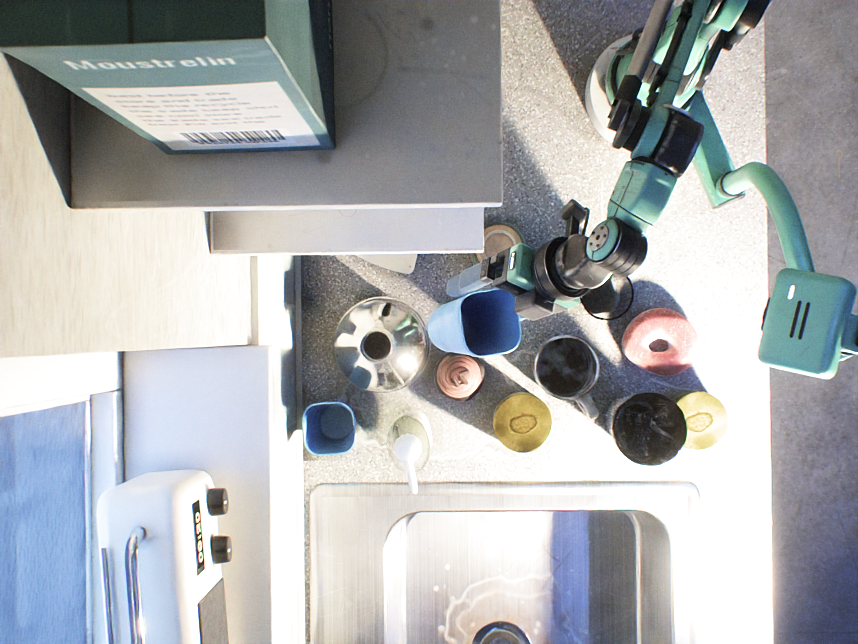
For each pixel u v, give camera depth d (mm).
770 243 2365
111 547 1005
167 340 834
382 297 1467
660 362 1437
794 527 2359
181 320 878
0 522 920
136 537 983
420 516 1636
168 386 1160
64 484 1072
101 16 386
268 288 1250
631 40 1364
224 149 608
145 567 1004
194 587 1018
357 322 1395
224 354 1159
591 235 959
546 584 1631
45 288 585
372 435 1468
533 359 1408
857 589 2356
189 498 1026
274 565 1162
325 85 577
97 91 462
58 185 606
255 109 505
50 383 954
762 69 1461
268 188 619
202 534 1058
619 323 1462
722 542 1458
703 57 1229
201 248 952
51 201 595
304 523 1469
